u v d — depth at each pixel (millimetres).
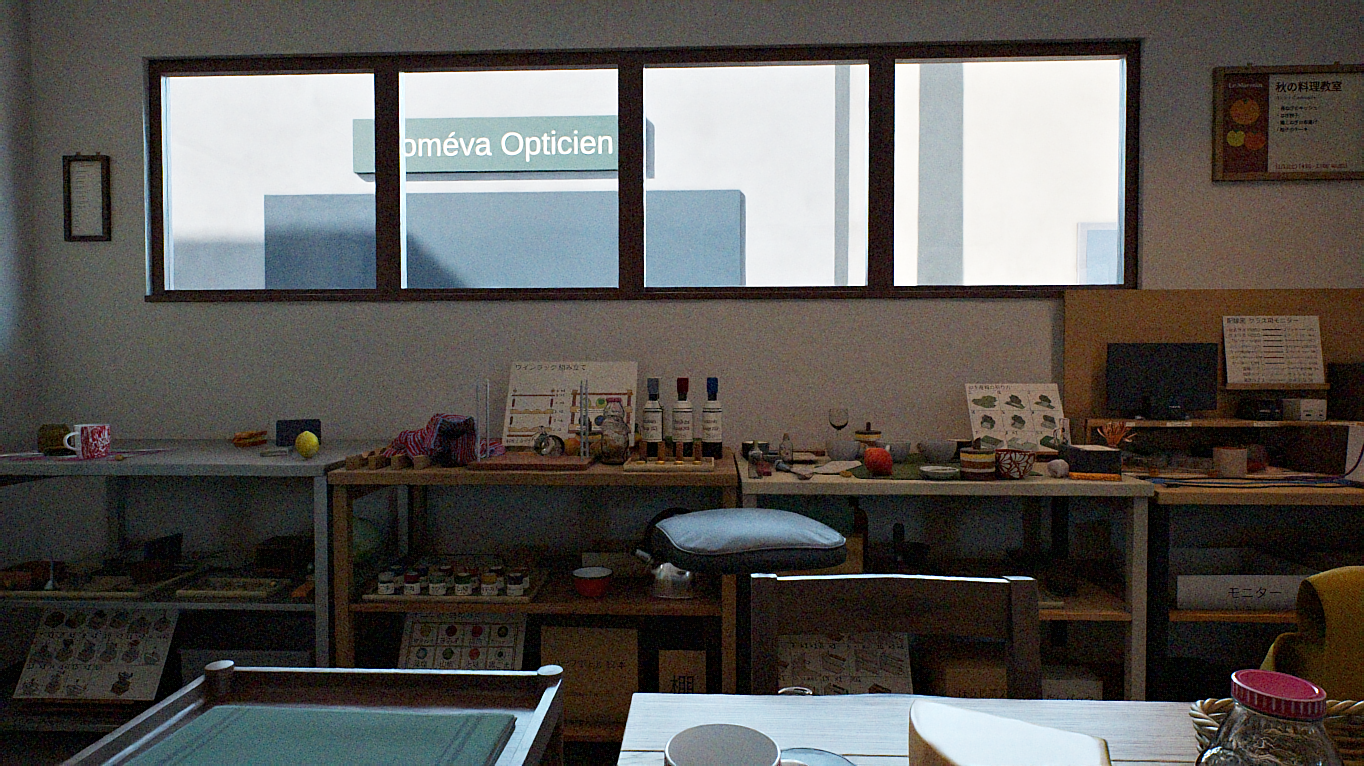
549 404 2541
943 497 2640
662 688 2146
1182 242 2586
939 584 1052
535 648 2714
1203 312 2545
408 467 2151
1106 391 2515
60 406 2767
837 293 2627
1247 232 2576
